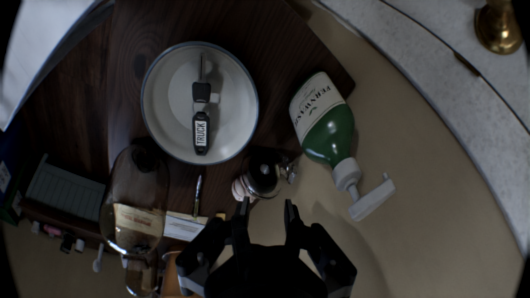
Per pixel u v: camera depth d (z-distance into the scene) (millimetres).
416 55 180
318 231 148
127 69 176
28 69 123
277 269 111
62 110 817
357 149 252
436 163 156
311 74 235
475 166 118
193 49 170
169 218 393
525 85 72
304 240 154
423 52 172
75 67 710
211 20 172
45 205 808
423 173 167
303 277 107
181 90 209
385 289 173
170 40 173
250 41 197
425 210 157
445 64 148
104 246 1174
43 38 116
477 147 111
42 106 729
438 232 140
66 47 289
